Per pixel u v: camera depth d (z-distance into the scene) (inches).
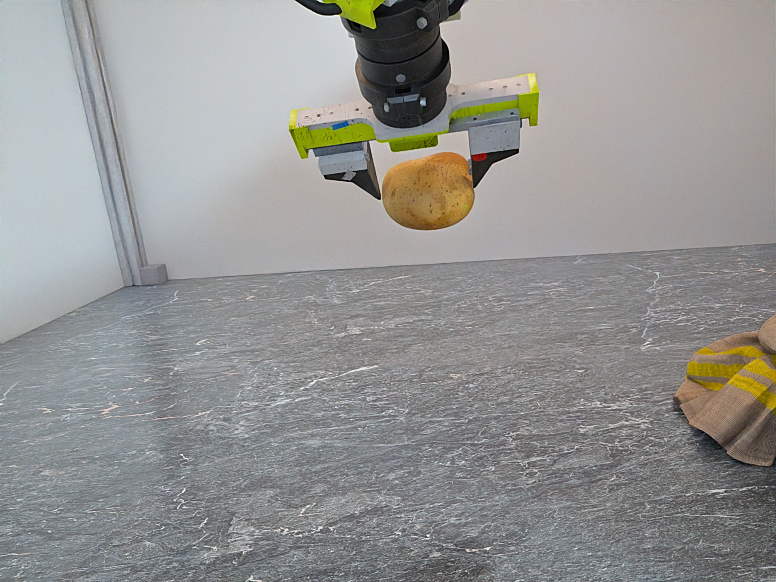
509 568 13.52
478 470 17.46
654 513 14.90
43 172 38.71
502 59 40.05
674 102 39.43
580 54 39.34
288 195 44.68
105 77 43.41
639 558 13.45
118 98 44.26
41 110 38.83
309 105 42.58
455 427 20.08
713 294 31.43
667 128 39.94
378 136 16.39
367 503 16.40
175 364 28.58
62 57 41.14
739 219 40.99
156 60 43.09
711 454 17.16
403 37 13.76
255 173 44.53
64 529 16.51
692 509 14.91
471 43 40.02
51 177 39.43
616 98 39.82
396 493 16.73
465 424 20.22
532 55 39.74
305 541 15.08
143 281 46.66
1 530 16.74
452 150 42.18
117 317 38.02
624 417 19.69
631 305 30.91
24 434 22.62
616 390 21.65
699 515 14.67
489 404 21.50
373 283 40.53
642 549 13.72
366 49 14.32
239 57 42.26
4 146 35.56
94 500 17.79
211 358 28.94
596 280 36.14
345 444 19.65
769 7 37.19
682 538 13.95
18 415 24.41
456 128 16.76
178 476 18.67
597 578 12.99
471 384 23.30
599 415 19.98
